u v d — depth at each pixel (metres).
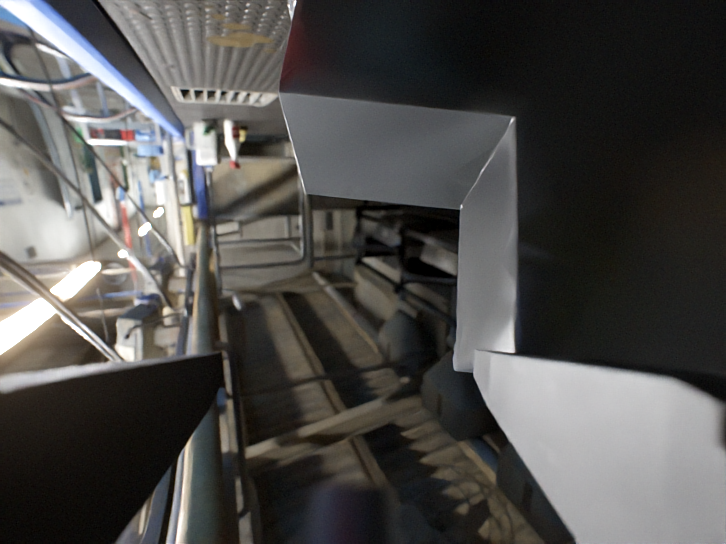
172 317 2.534
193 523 0.520
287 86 0.156
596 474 0.080
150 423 0.093
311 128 0.176
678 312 0.135
